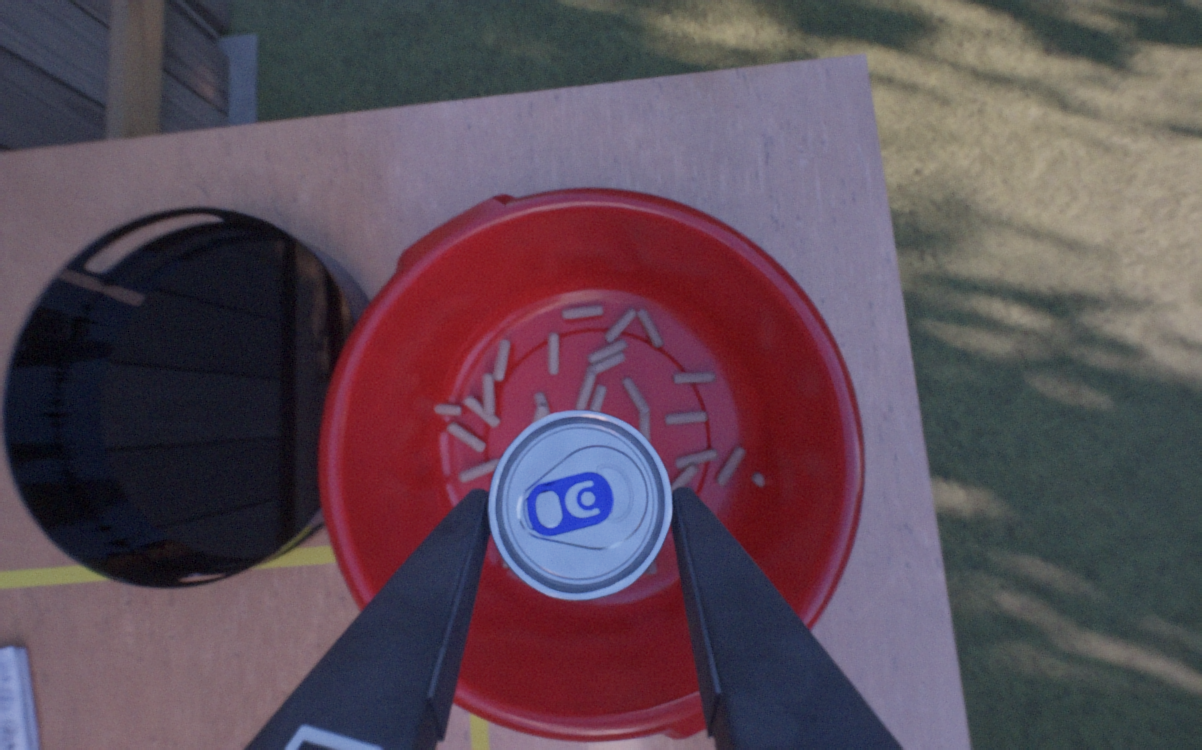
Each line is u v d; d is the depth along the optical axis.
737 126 0.516
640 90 0.526
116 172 0.549
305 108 1.484
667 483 0.150
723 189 0.510
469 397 0.482
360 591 0.351
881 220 0.498
